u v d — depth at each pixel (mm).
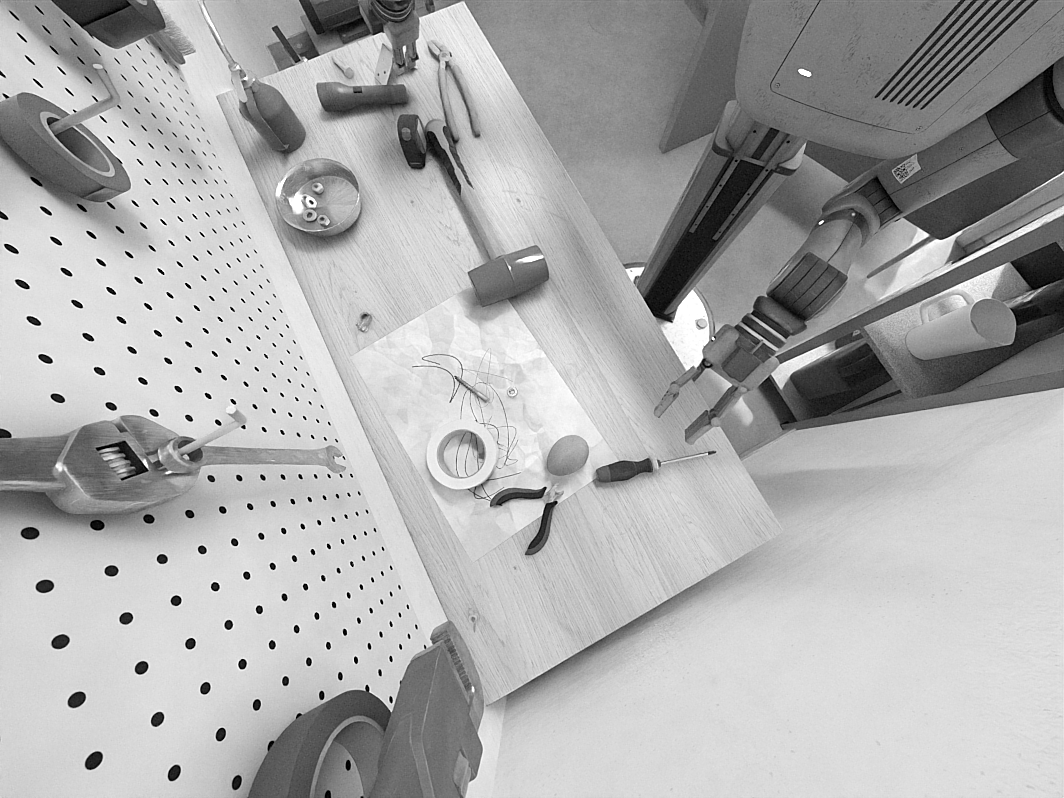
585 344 665
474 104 749
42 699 145
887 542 539
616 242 1653
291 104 741
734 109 689
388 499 593
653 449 634
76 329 228
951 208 1246
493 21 1854
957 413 842
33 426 184
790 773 316
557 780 432
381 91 716
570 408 643
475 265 688
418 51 769
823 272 426
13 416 179
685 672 494
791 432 1446
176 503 235
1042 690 283
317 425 449
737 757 352
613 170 1717
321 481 399
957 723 290
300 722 217
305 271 679
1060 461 517
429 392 643
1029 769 247
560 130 1749
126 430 202
